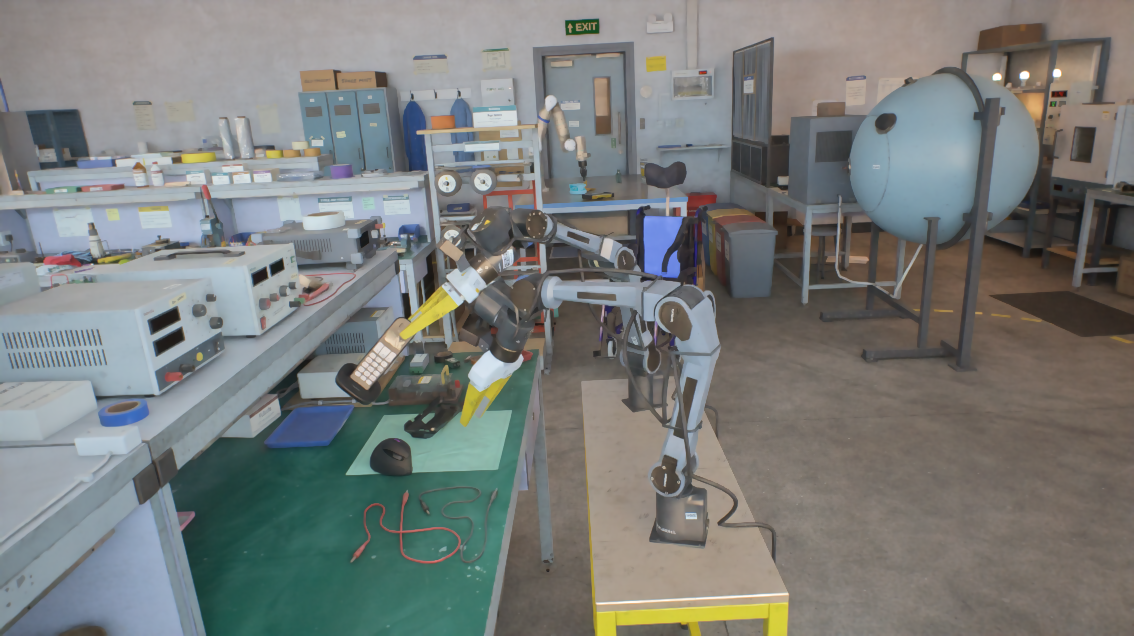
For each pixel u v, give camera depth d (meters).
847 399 3.670
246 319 1.330
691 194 7.706
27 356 1.057
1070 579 2.266
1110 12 5.868
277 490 1.472
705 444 1.541
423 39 7.423
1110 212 5.877
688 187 7.813
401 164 7.628
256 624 1.083
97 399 1.088
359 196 4.490
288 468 1.562
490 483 1.455
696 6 7.238
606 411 1.732
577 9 7.310
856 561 2.408
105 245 4.615
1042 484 2.806
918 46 7.349
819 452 3.147
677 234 4.311
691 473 1.140
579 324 5.157
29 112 7.259
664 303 1.078
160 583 0.974
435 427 1.639
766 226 5.549
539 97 7.561
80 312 1.035
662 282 1.143
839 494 2.812
